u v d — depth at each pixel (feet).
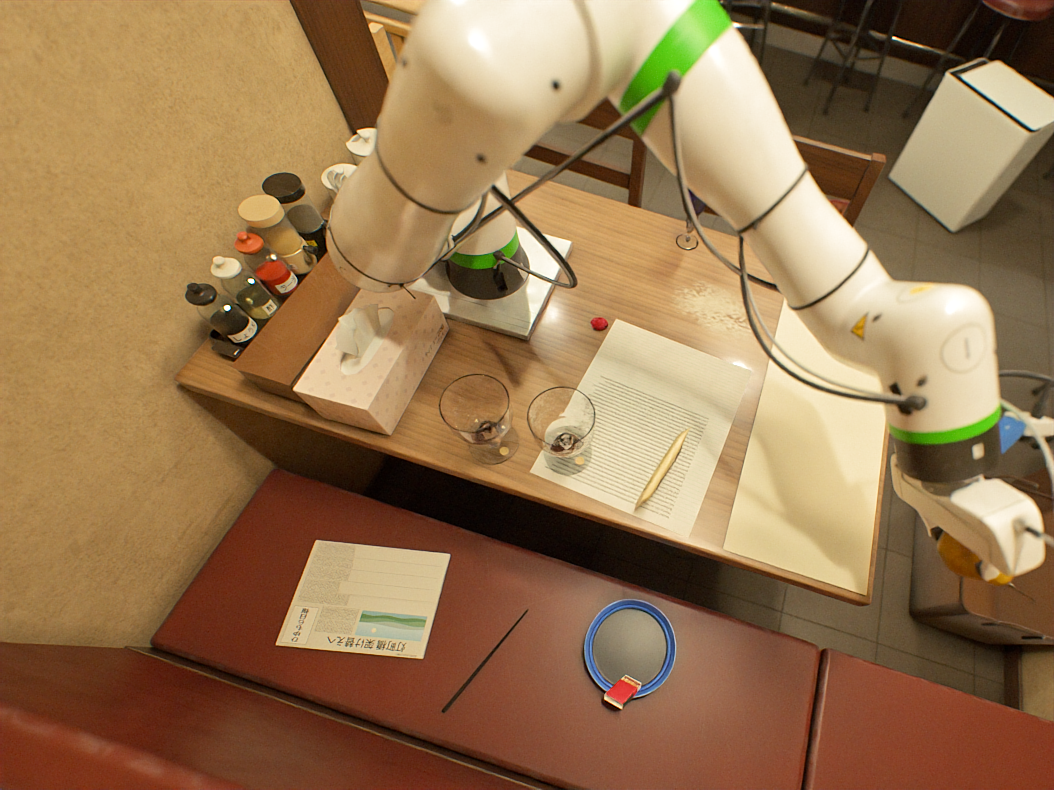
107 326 2.268
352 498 3.345
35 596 2.319
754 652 3.188
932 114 6.649
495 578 3.220
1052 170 7.896
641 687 3.010
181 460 2.802
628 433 2.690
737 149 1.488
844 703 3.114
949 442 1.539
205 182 2.482
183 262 2.496
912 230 7.177
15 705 1.626
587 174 4.195
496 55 1.047
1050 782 3.042
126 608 2.756
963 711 3.164
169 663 2.762
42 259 1.987
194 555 3.070
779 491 2.625
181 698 2.217
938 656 4.679
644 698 3.013
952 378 1.432
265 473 3.411
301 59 2.765
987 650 4.748
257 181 2.735
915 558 4.991
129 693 2.066
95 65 1.964
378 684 2.905
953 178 6.828
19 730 1.564
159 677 2.411
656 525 2.490
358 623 3.009
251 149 2.651
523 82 1.108
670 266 3.232
